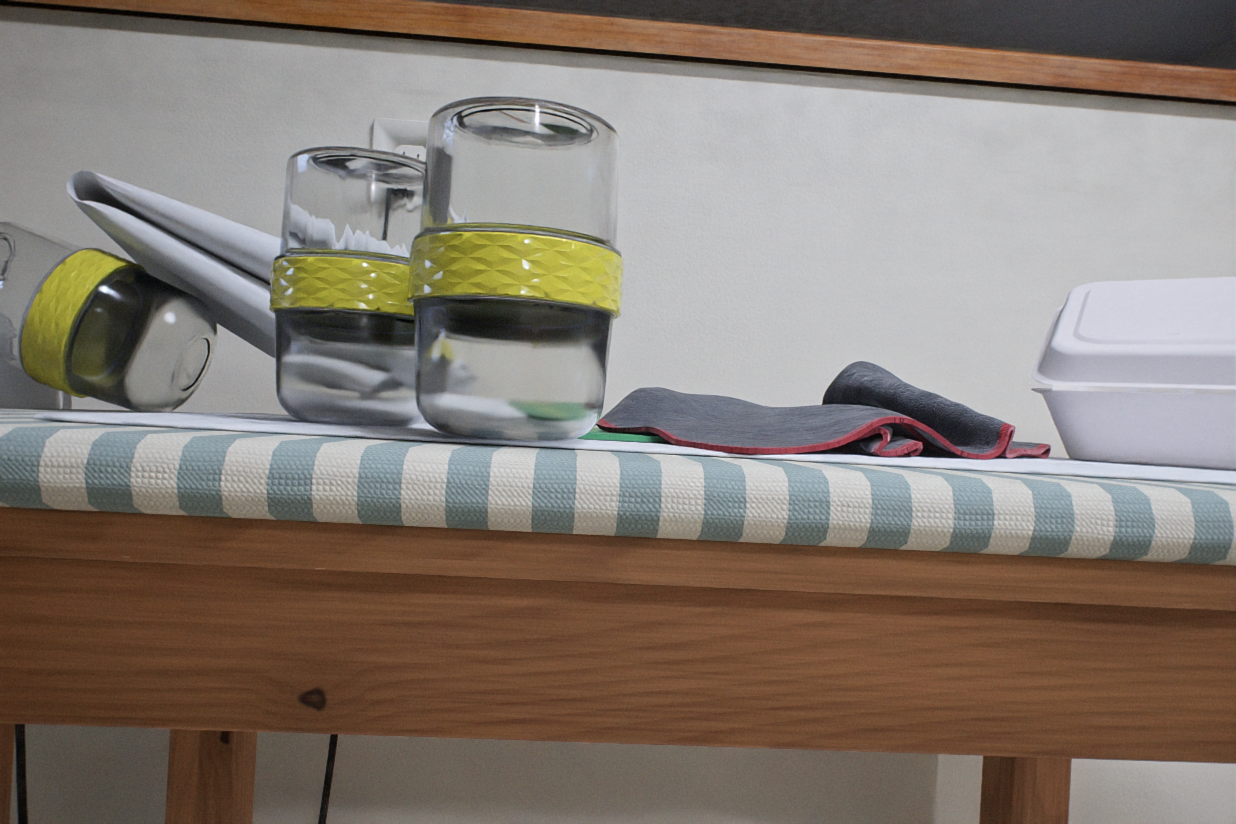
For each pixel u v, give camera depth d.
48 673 0.316
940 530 0.290
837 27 3.354
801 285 0.793
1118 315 0.540
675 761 0.787
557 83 0.779
